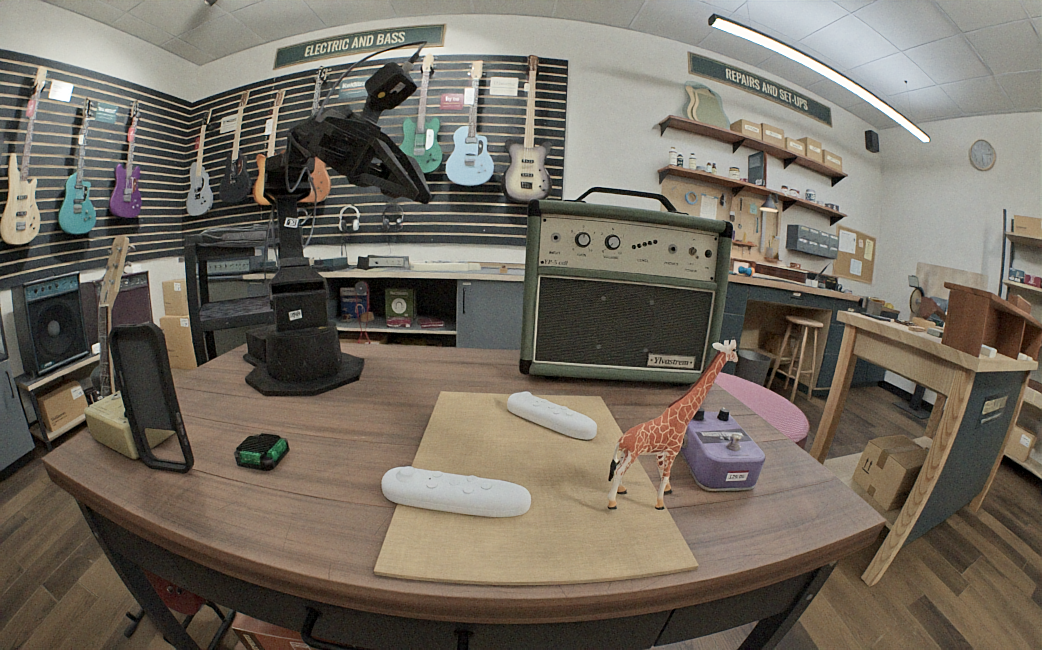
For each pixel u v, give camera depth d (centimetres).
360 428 42.1
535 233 53.8
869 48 130.1
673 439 29.1
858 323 100.5
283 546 22.3
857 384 276.0
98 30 73.0
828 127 242.3
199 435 34.1
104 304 48.8
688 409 29.1
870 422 201.3
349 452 36.7
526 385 59.5
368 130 35.3
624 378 58.8
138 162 171.1
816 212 266.0
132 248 53.6
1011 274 102.6
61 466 19.0
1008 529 56.0
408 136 230.0
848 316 105.7
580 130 246.6
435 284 269.7
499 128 242.6
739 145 240.4
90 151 117.3
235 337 234.8
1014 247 103.6
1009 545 47.9
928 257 208.2
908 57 111.1
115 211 152.9
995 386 59.5
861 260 278.2
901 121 148.6
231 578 24.0
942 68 93.9
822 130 243.5
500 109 238.5
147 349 23.9
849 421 206.0
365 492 30.7
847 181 257.0
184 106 202.1
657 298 55.9
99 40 79.3
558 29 222.0
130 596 53.7
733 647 70.1
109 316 50.1
